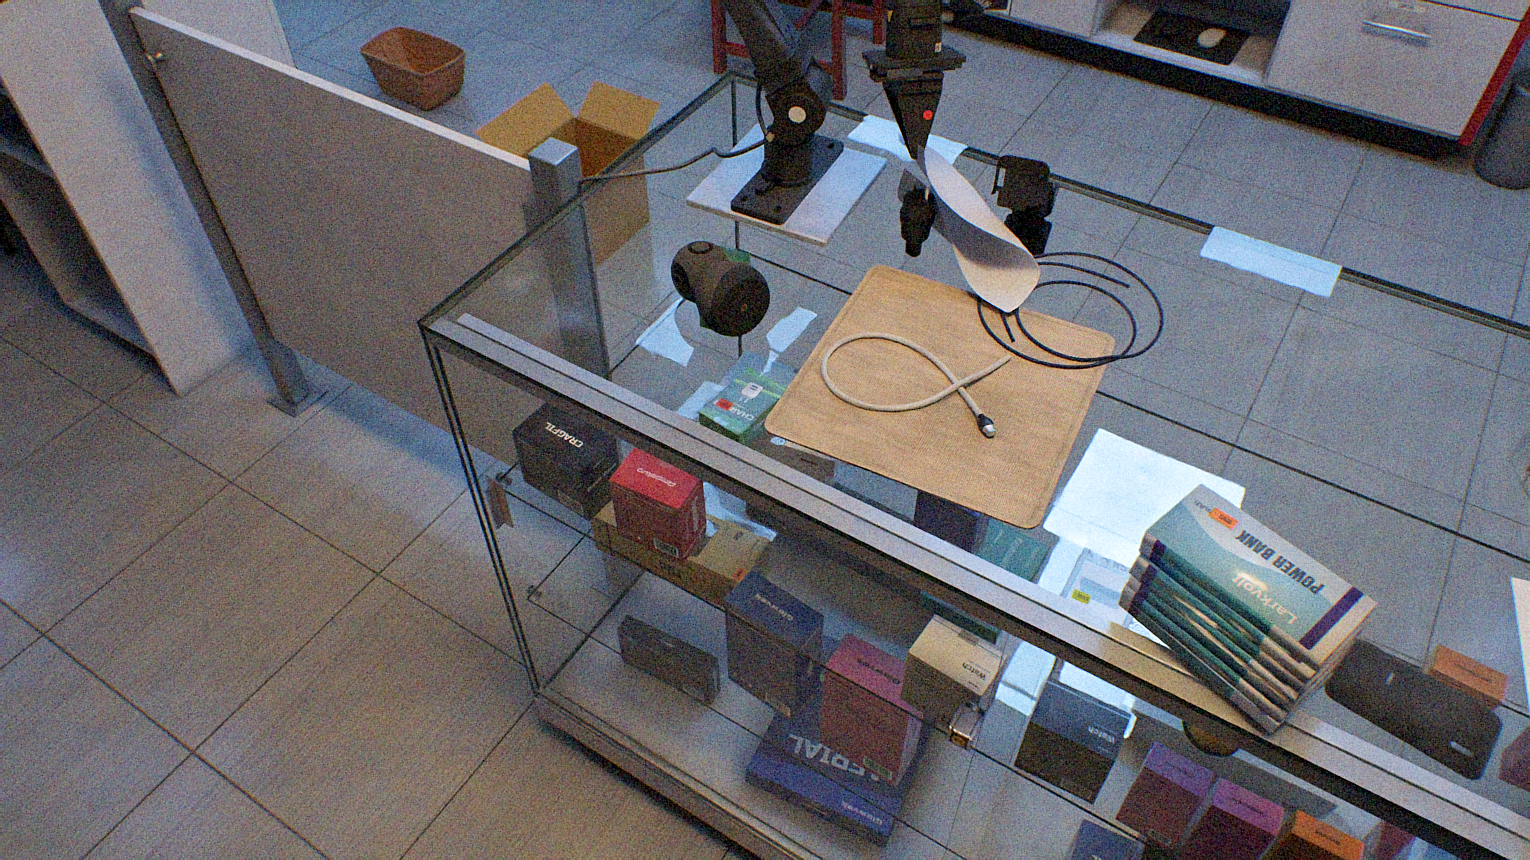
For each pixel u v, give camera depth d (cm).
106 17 185.0
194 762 191.9
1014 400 113.4
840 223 133.4
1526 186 301.0
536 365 119.7
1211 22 345.5
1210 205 298.7
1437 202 298.2
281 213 197.7
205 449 242.5
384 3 386.5
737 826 169.6
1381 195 300.7
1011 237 124.6
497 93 343.8
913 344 118.5
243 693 201.0
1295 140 319.6
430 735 194.8
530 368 119.3
